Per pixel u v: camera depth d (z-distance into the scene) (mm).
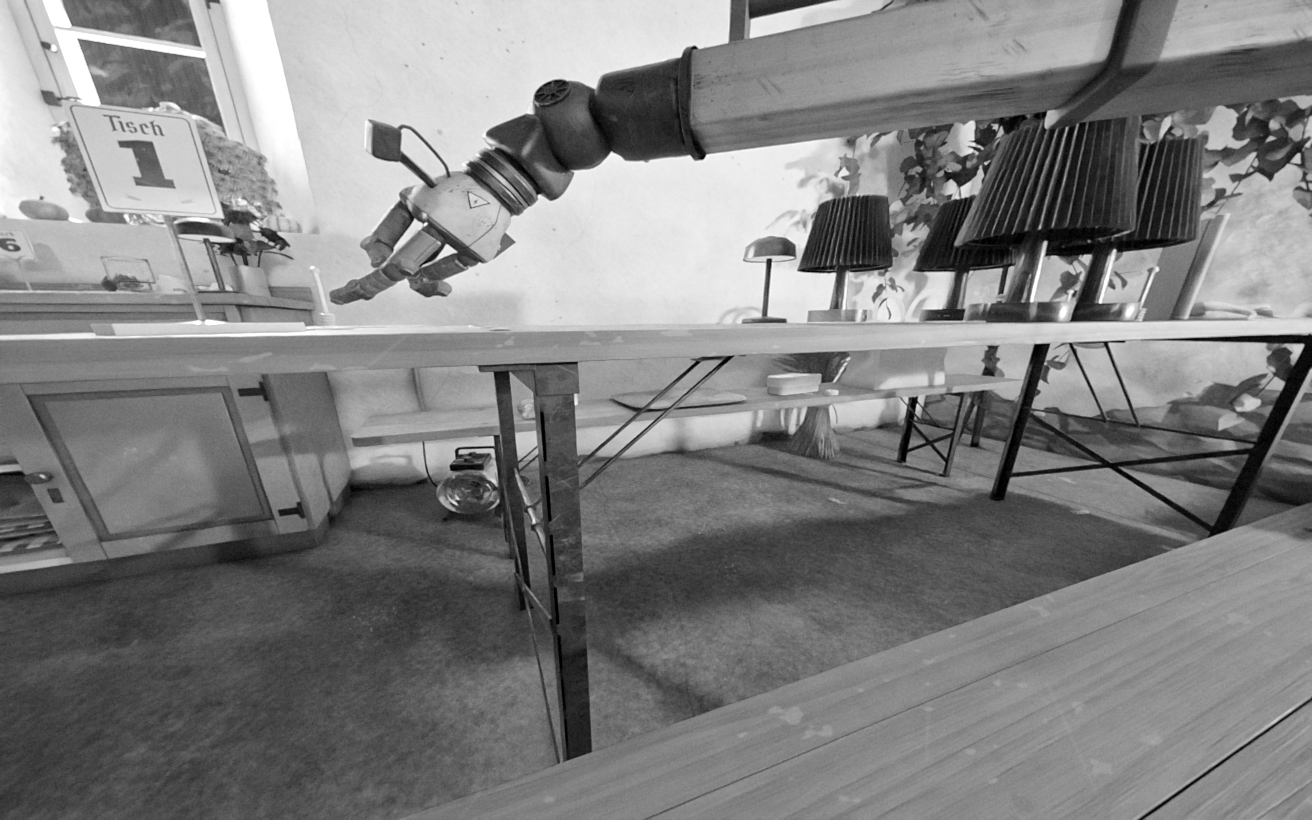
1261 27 210
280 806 563
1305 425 1394
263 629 889
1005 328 468
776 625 890
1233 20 212
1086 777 227
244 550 1152
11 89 1235
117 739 655
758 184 1784
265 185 1335
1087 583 392
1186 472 1645
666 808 214
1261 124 1194
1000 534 1257
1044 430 2036
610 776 229
